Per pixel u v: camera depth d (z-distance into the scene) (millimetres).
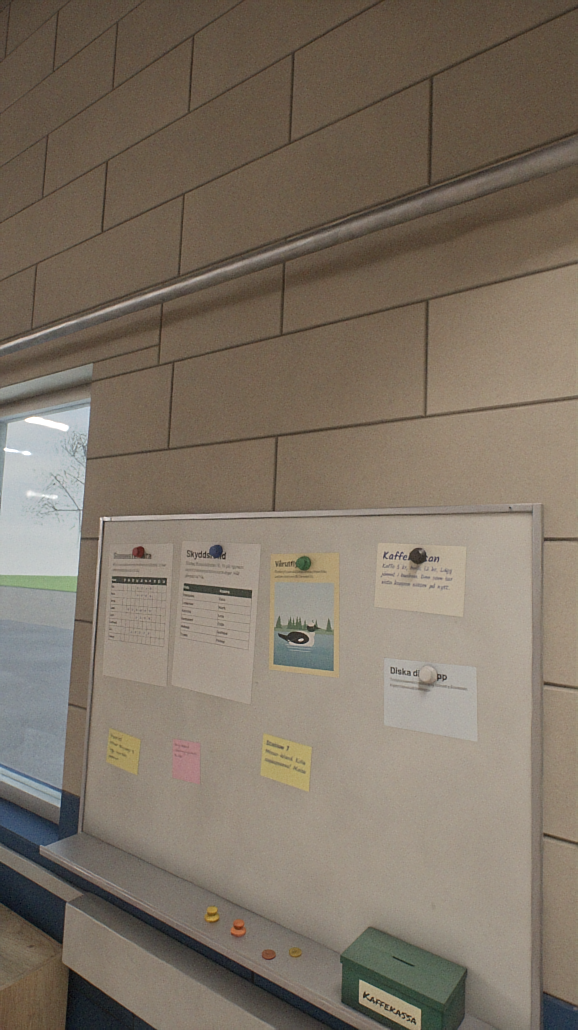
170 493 1285
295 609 1050
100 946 1178
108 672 1327
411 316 988
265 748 1058
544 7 908
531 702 810
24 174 1801
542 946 778
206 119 1339
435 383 951
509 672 830
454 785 859
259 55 1260
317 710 1004
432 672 887
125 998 1125
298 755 1017
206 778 1131
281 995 1003
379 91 1071
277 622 1070
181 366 1305
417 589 921
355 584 986
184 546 1227
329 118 1132
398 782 908
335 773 972
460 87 978
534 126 899
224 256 1261
